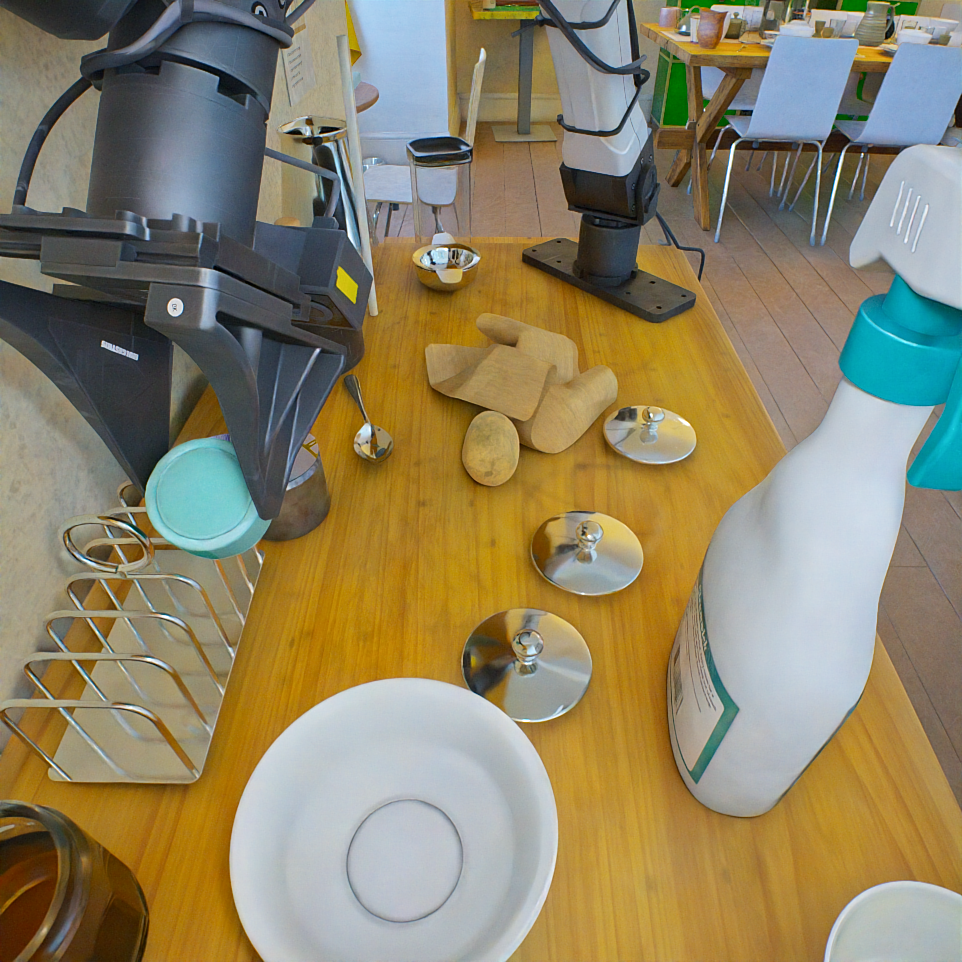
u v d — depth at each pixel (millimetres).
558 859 279
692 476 465
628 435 482
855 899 230
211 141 208
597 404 505
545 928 259
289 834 263
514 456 434
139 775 295
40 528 383
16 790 299
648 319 631
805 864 275
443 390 522
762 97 2566
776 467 232
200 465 273
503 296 673
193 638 299
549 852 232
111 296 238
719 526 280
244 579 374
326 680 345
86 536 429
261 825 247
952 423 145
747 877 272
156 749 305
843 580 206
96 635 334
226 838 285
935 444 150
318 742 276
